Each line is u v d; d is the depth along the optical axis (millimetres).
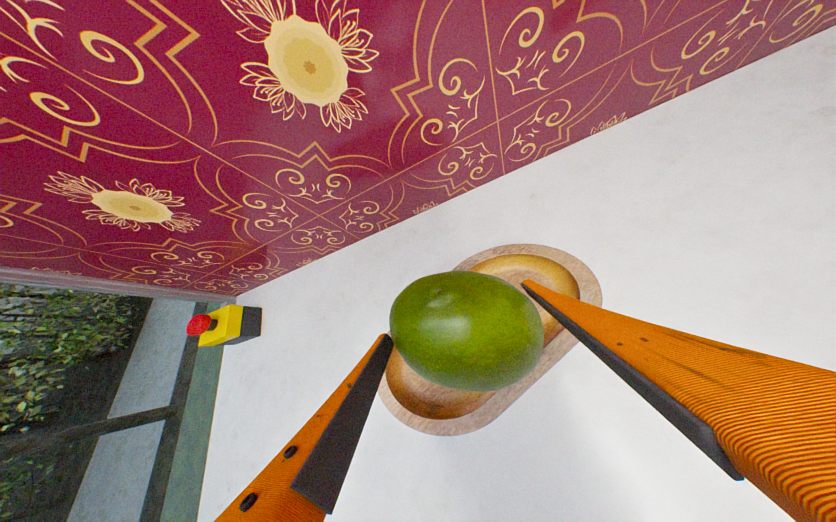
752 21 185
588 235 219
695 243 182
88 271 289
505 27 154
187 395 1694
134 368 2245
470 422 170
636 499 142
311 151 205
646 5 159
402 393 214
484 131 226
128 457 1683
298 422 271
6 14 108
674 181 206
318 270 375
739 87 216
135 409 1920
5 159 160
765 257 162
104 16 114
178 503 1300
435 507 183
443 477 189
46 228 218
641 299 182
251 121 172
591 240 216
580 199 236
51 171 174
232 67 142
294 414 278
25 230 216
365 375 80
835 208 157
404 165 243
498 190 286
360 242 359
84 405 2396
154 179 197
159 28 122
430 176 266
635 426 155
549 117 227
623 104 232
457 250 275
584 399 172
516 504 164
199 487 1283
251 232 288
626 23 167
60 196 193
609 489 149
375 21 137
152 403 1846
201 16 121
